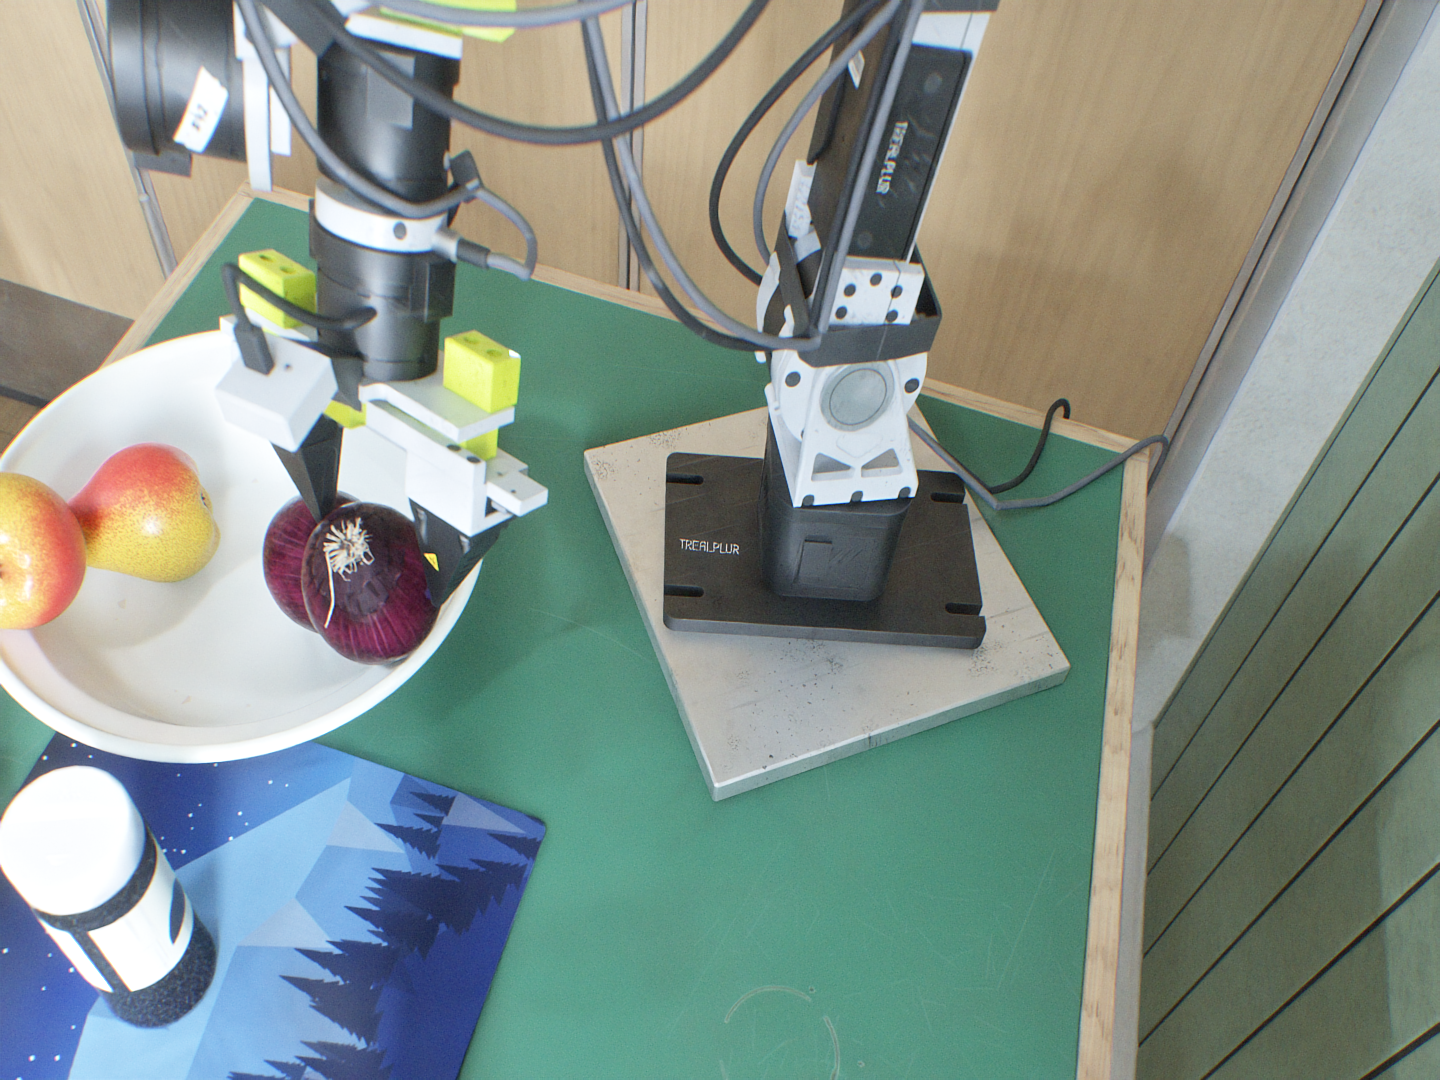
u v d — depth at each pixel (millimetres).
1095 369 1166
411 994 580
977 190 1069
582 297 861
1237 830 1087
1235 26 914
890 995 606
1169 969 1179
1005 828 663
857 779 670
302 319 462
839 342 550
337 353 490
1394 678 857
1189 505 1194
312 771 639
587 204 1199
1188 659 1348
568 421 795
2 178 1407
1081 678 722
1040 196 1056
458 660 688
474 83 1138
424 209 475
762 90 1060
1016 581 734
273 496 730
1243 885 1043
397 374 511
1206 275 1064
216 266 844
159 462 641
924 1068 588
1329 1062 819
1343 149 931
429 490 519
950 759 683
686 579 698
